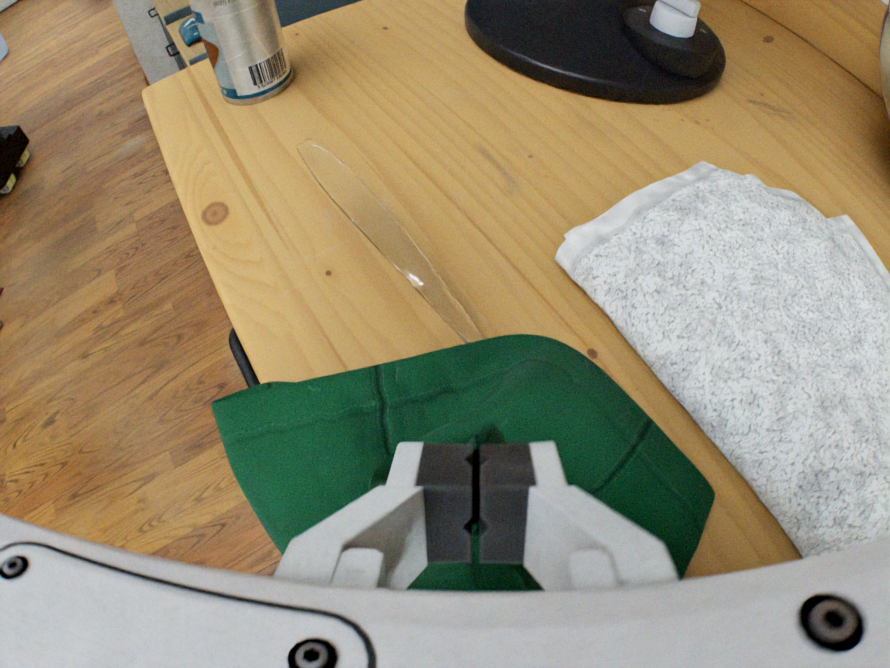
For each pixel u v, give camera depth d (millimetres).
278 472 177
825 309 165
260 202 247
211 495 1012
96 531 958
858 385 146
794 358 154
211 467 1045
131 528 966
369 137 270
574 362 170
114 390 1148
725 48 333
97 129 1775
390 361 198
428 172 253
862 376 149
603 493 151
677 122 275
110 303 1292
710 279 178
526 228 231
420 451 90
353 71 308
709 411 162
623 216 206
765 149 264
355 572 58
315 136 273
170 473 1037
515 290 213
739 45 338
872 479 121
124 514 983
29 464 1036
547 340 180
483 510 79
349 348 201
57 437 1078
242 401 186
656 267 187
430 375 184
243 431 184
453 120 275
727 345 163
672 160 256
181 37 1256
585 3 292
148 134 1708
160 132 288
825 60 343
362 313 210
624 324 187
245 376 309
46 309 1293
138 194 1525
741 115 282
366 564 59
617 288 188
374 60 315
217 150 272
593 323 203
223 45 255
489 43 302
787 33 365
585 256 198
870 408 140
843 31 314
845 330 159
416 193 245
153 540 954
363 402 182
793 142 270
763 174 252
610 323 203
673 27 263
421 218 236
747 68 318
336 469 171
